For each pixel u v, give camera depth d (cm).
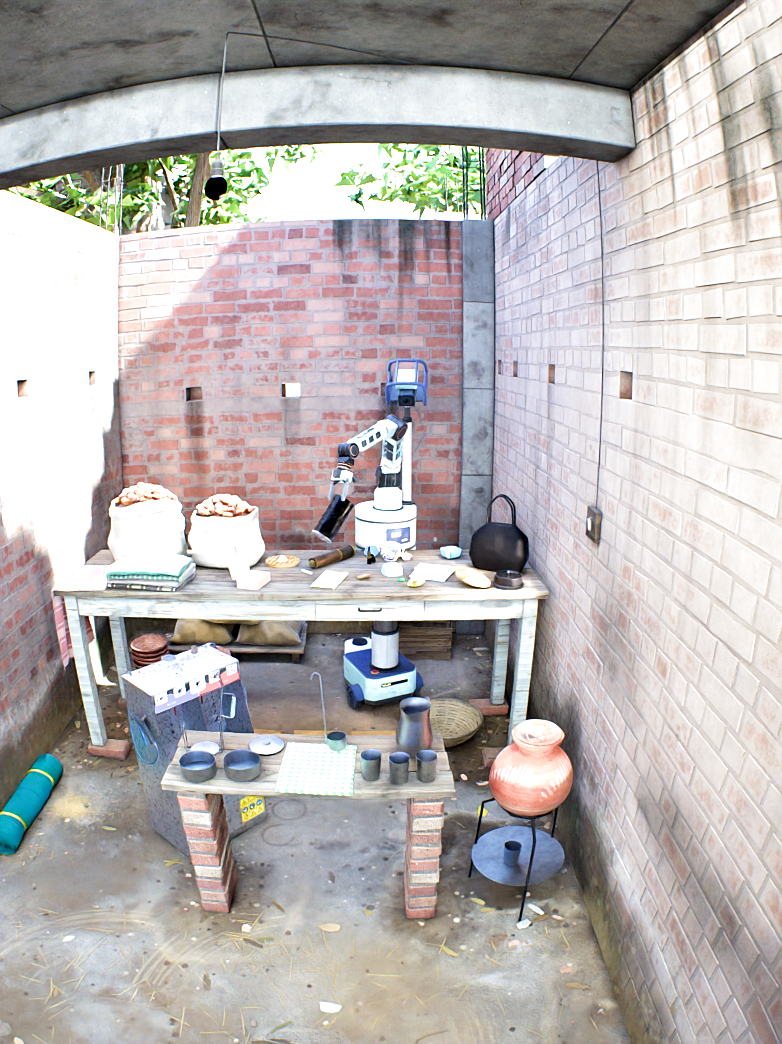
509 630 374.0
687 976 134.9
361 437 310.8
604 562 240.6
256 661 459.8
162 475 476.3
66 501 374.9
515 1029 170.9
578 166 236.2
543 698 324.9
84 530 403.7
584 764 252.0
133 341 449.6
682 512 173.9
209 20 131.2
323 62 167.8
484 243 427.8
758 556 132.0
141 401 461.4
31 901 217.3
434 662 459.7
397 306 446.4
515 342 383.5
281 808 301.5
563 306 280.9
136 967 193.8
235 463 474.6
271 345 452.6
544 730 225.9
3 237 267.5
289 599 305.2
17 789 275.9
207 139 181.6
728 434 145.1
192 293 441.5
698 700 159.0
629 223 194.2
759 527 131.8
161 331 448.3
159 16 123.8
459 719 375.4
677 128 145.2
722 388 146.6
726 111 117.1
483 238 426.9
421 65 169.6
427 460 475.2
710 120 126.1
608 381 230.6
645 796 187.2
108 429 442.0
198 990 187.4
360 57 164.6
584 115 173.3
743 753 131.9
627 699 212.3
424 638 494.5
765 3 82.9
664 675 182.6
